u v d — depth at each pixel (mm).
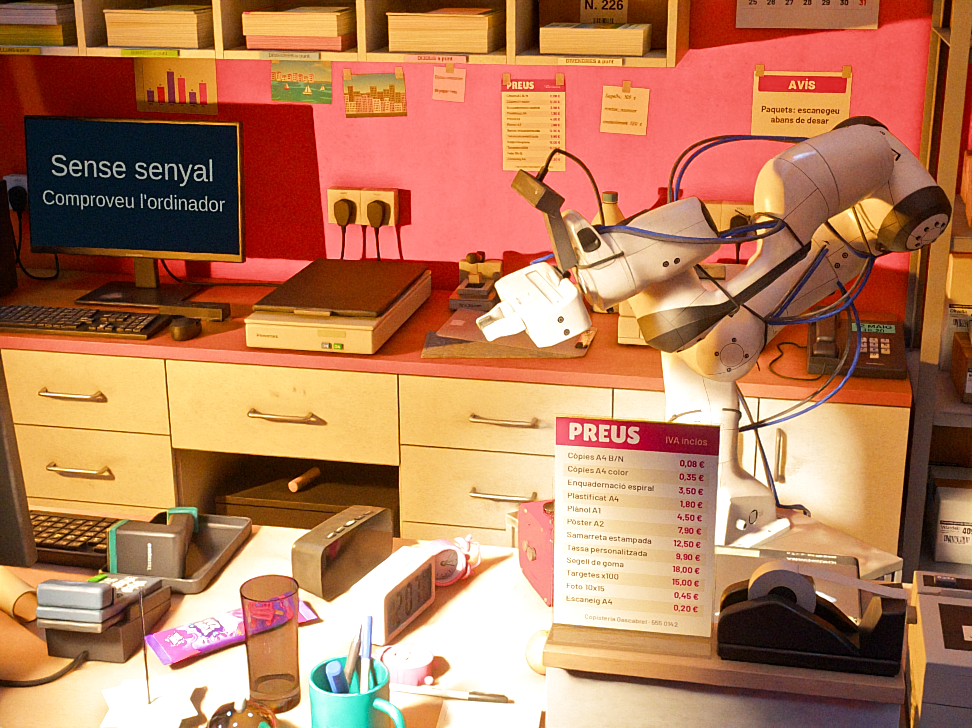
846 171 1866
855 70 3090
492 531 2965
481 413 2889
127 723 1490
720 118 3181
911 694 1464
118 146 3288
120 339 3046
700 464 1250
